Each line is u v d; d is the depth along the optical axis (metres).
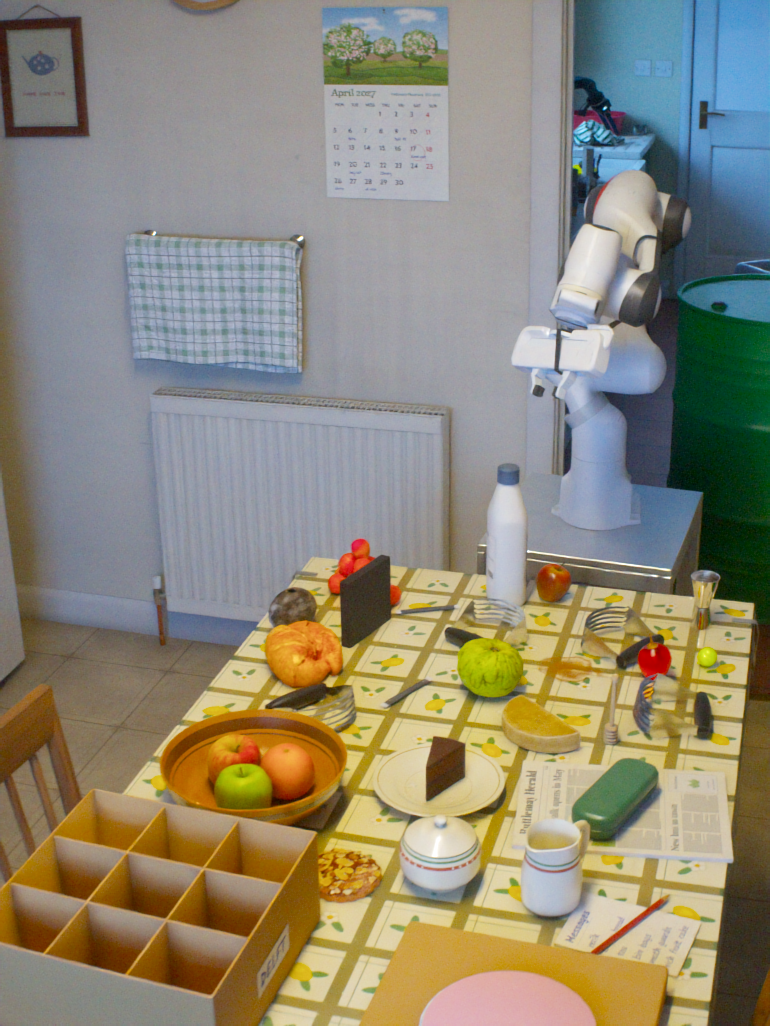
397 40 3.103
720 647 2.221
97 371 3.661
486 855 1.730
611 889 1.655
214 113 3.299
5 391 3.769
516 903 1.636
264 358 3.403
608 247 2.354
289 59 3.196
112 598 3.918
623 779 1.799
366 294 3.365
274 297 3.334
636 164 6.335
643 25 6.941
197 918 1.510
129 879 1.554
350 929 1.599
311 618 2.306
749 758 3.254
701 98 7.000
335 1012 1.471
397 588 2.382
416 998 1.438
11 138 3.477
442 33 3.068
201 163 3.357
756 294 3.890
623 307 2.423
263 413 3.452
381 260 3.321
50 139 3.447
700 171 7.144
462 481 3.478
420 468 3.386
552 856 1.575
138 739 3.395
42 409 3.756
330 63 3.168
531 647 2.238
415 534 3.462
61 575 3.948
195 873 1.522
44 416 3.762
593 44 7.052
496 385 3.357
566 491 2.834
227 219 3.394
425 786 1.866
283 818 1.727
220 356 3.440
